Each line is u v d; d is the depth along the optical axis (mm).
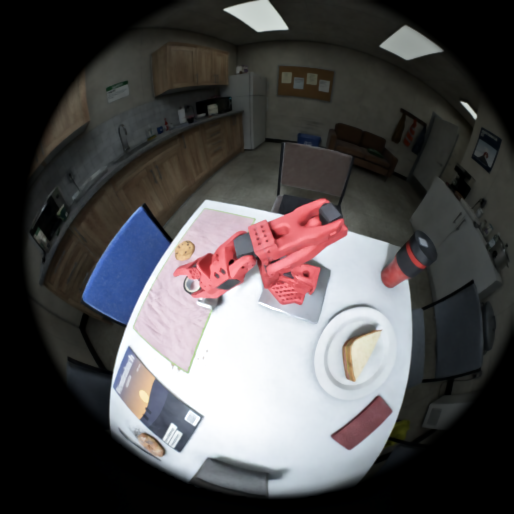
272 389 199
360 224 1556
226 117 1756
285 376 219
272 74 1888
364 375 202
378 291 337
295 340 270
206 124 1448
